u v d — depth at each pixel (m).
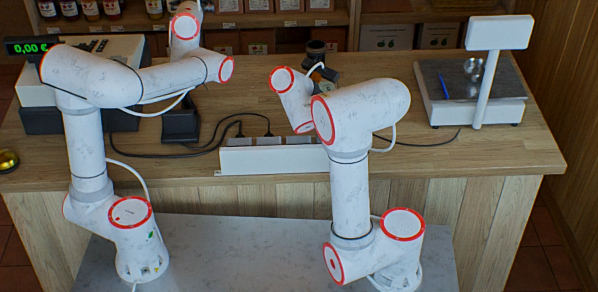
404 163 2.077
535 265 2.928
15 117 2.252
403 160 2.087
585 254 2.806
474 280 2.555
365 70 2.439
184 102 2.261
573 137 2.876
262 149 1.980
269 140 2.025
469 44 1.947
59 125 2.156
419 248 1.754
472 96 2.153
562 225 3.004
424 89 2.254
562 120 2.980
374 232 1.684
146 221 1.752
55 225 2.241
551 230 3.075
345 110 1.449
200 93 2.344
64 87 1.580
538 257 2.960
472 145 2.137
